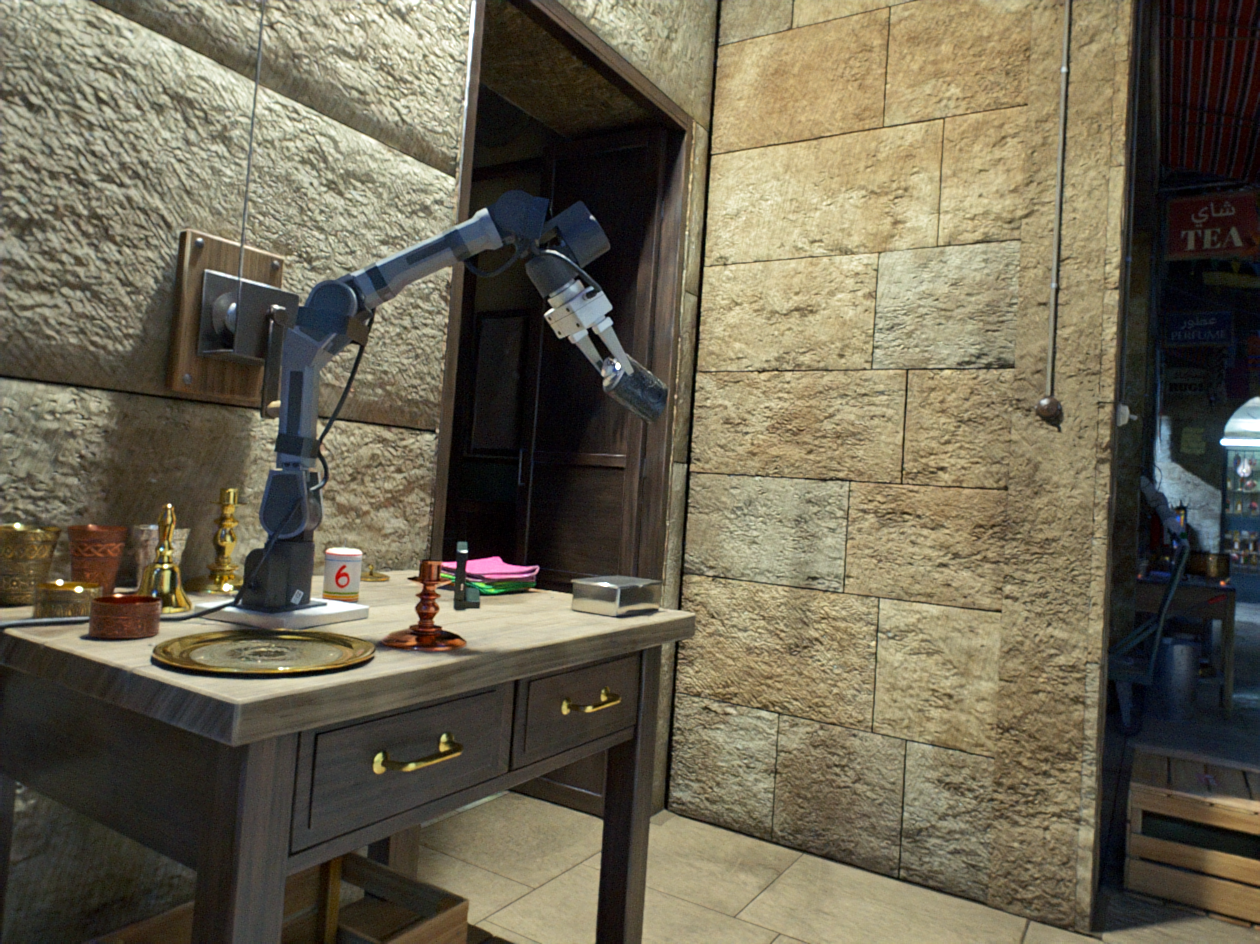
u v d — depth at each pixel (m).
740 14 2.947
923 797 2.458
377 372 1.763
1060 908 2.259
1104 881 2.565
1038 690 2.322
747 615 2.777
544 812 2.798
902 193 2.616
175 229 1.395
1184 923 2.327
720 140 2.953
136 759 0.914
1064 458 2.329
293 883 1.368
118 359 1.328
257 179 1.519
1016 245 2.435
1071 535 2.307
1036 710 2.321
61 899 1.285
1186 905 2.414
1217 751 4.141
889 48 2.668
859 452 2.623
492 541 3.266
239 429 1.503
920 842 2.454
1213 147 4.252
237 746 0.800
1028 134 2.435
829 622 2.637
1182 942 2.220
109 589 1.205
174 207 1.392
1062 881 2.261
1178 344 7.608
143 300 1.355
